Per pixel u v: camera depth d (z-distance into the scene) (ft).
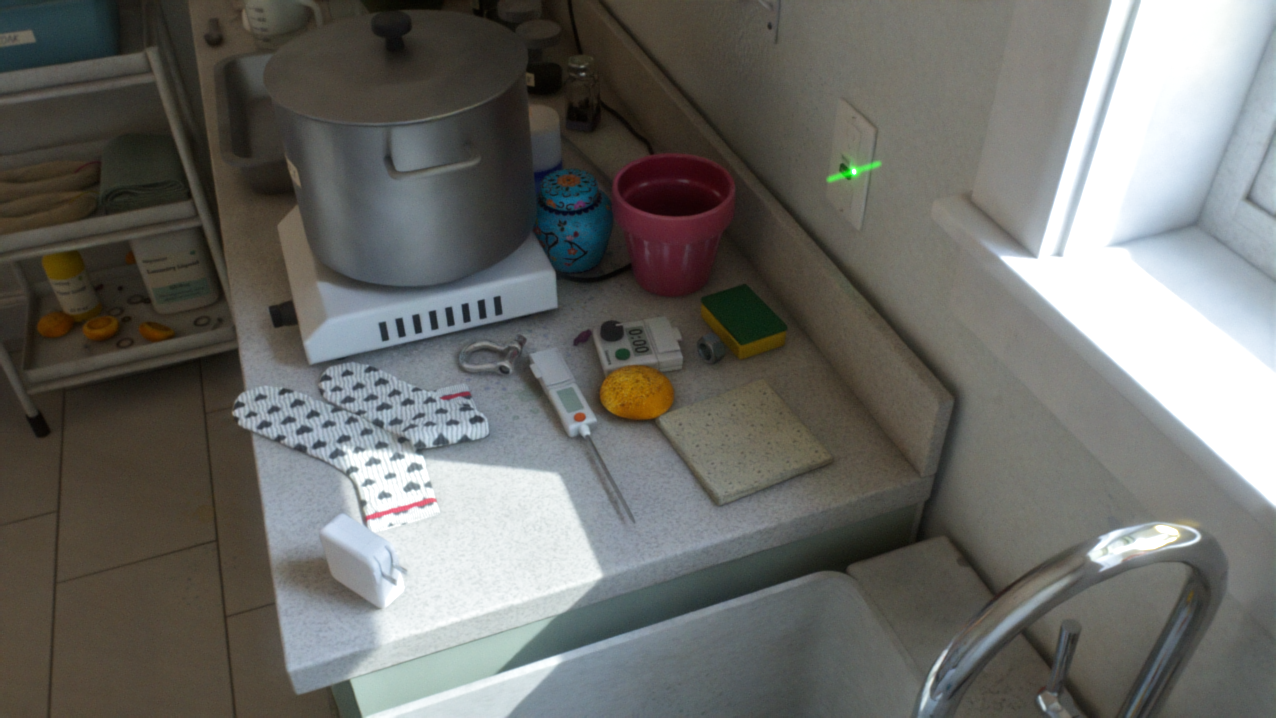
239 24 6.076
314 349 3.680
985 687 2.985
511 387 3.704
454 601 3.014
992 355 3.012
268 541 3.185
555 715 3.192
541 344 3.883
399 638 2.929
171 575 6.829
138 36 6.955
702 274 4.055
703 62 4.479
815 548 3.418
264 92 5.349
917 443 3.335
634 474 3.387
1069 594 1.851
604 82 5.501
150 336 7.761
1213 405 2.224
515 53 3.603
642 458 3.441
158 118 8.027
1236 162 2.585
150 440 7.769
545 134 4.376
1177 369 2.311
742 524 3.228
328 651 2.889
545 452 3.463
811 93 3.651
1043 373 2.722
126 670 6.295
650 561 3.127
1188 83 2.412
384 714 2.926
